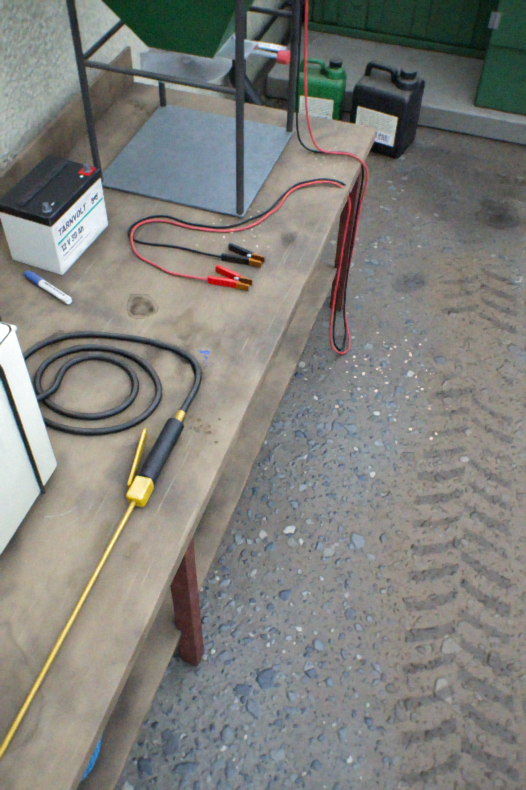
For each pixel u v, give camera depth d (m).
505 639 1.771
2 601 1.151
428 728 1.639
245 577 1.862
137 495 1.241
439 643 1.762
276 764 1.588
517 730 1.640
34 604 1.149
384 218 2.803
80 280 1.624
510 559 1.905
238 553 1.904
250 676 1.705
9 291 1.598
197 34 1.574
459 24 3.313
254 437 1.926
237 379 1.449
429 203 2.868
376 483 2.046
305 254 1.692
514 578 1.872
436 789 1.562
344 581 1.859
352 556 1.903
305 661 1.729
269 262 1.672
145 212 1.782
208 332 1.529
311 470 2.070
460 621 1.797
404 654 1.744
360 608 1.814
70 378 1.444
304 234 1.738
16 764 1.004
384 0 3.345
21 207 1.540
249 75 3.355
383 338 2.401
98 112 2.031
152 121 2.025
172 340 1.513
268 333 1.530
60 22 1.880
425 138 3.161
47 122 1.941
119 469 1.311
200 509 1.266
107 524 1.240
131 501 1.247
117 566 1.192
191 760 1.590
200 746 1.608
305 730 1.632
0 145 1.779
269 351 1.498
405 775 1.578
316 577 1.865
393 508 1.996
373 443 2.133
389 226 2.773
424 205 2.859
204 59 1.760
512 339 2.408
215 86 1.554
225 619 1.791
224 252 1.692
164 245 1.698
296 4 1.757
